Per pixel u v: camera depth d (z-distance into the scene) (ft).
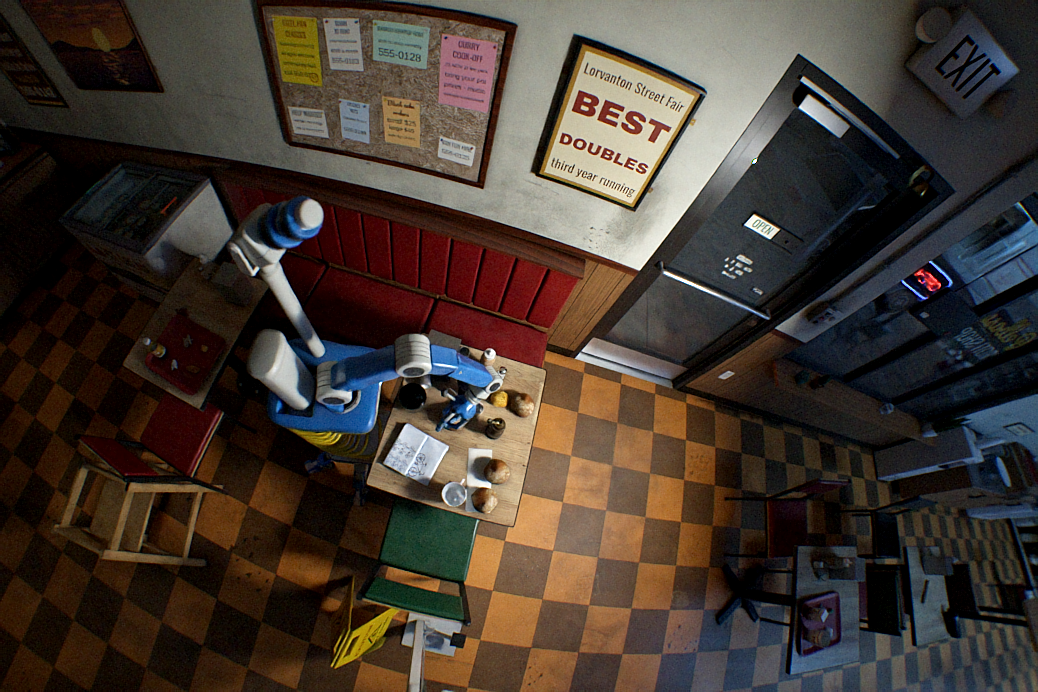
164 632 3.626
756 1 1.910
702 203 3.964
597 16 2.501
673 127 3.224
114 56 3.034
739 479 7.441
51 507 3.821
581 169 4.031
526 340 6.440
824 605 3.860
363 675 4.275
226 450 5.620
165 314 4.253
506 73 3.169
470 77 3.295
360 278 6.389
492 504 3.949
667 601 5.791
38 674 2.439
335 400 3.209
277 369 2.662
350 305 6.080
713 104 2.882
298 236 1.806
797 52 2.107
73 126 4.364
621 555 6.185
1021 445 5.789
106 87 3.517
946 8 1.234
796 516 5.601
